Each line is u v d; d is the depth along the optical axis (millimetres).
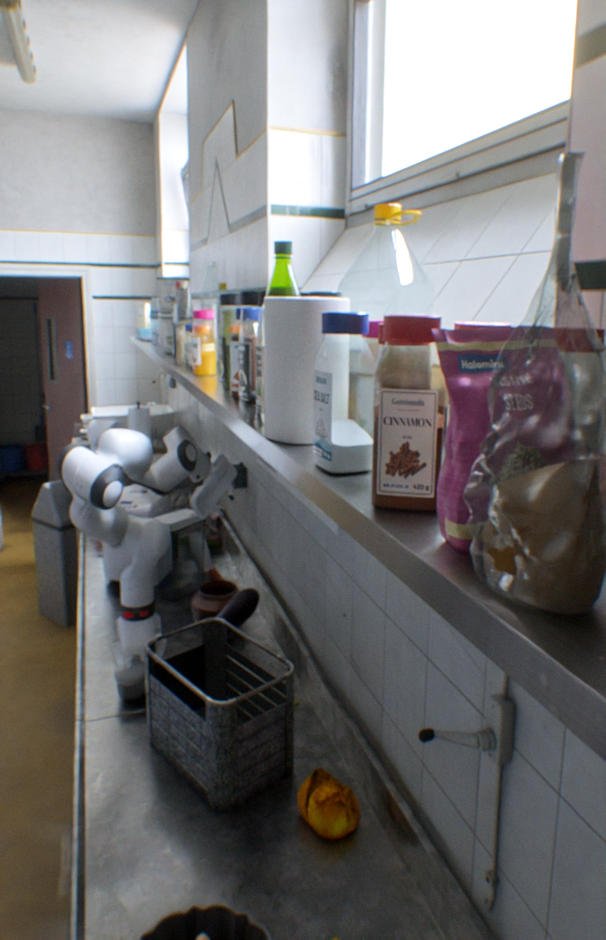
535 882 1001
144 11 3525
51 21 3662
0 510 7049
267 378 1099
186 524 2554
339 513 795
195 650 1836
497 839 1081
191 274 4001
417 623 1343
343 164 2340
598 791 862
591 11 809
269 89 2217
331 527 1797
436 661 1273
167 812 1501
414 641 1359
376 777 1486
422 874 1284
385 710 1518
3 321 8057
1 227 5484
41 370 8297
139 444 1962
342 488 824
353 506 751
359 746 1578
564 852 933
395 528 678
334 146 2318
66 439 6412
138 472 2004
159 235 5613
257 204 2412
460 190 1646
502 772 1074
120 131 5664
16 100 5109
